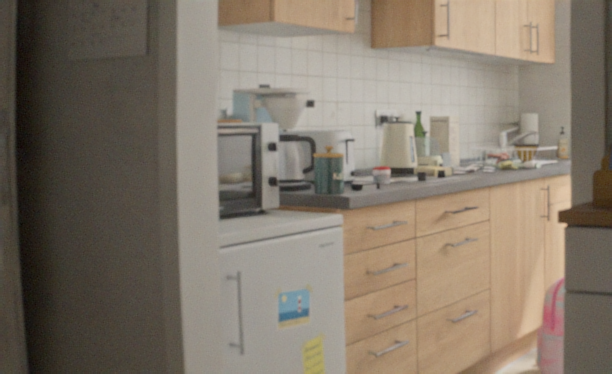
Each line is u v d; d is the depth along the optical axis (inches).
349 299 103.22
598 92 56.64
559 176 167.02
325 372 95.36
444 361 124.52
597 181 49.44
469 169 143.29
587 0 56.92
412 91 161.10
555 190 165.08
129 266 77.01
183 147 73.84
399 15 145.79
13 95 76.68
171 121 73.41
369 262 106.92
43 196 82.79
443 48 149.16
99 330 79.24
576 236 47.82
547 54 188.31
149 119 75.52
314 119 133.81
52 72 81.93
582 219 47.42
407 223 112.12
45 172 82.57
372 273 106.04
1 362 77.19
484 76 189.05
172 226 73.50
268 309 86.68
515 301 147.90
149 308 75.92
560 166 163.42
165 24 73.73
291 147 108.41
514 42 172.17
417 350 117.51
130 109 76.65
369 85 147.95
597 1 56.62
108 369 78.84
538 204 157.30
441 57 170.92
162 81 73.89
